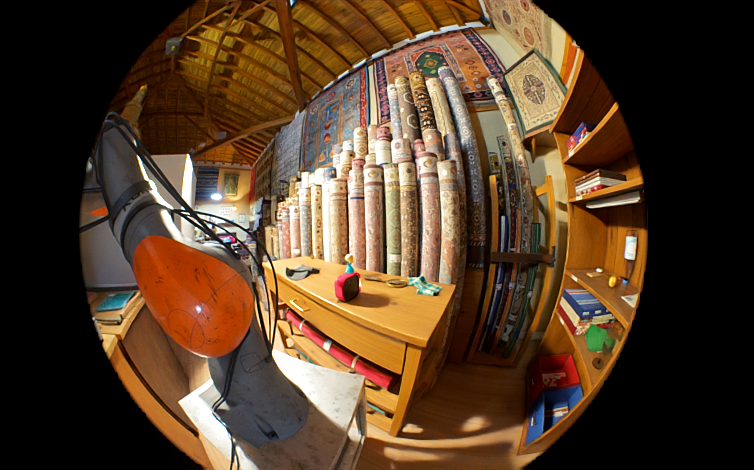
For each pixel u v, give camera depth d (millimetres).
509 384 495
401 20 966
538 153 787
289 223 1841
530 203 809
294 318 1053
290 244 1858
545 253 648
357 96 2010
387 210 958
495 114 992
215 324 113
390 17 976
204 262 142
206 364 648
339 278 571
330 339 825
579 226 359
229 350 128
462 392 629
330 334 604
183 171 742
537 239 693
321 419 211
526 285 749
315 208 1370
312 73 2318
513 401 331
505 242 901
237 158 5722
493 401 431
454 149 845
